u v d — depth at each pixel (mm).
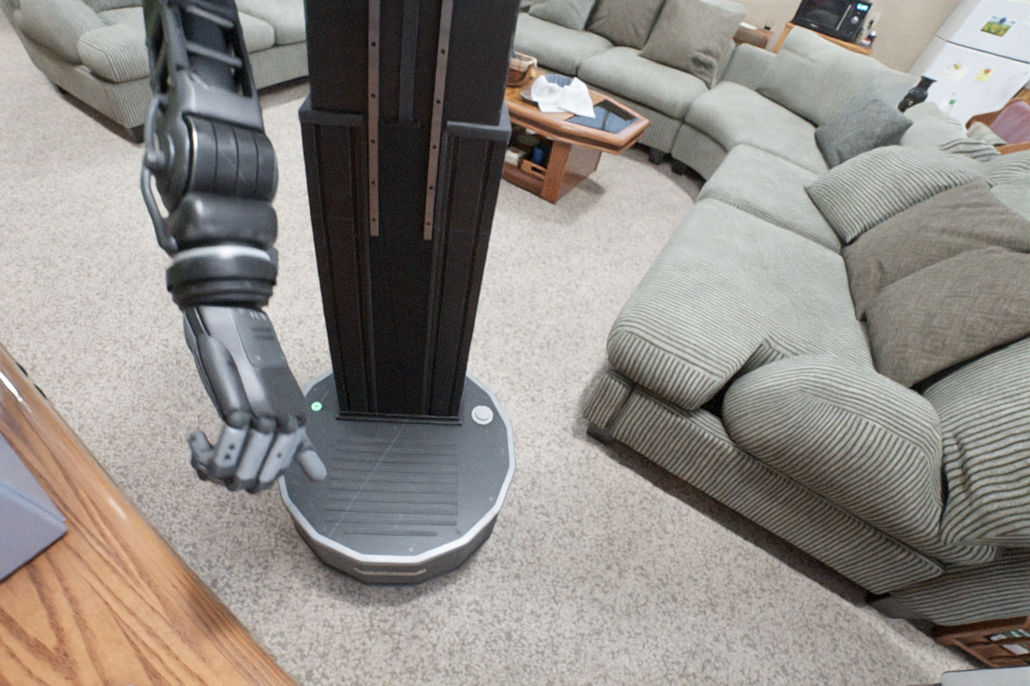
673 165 2707
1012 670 683
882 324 1065
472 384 1136
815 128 2431
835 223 1516
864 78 2192
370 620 948
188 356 1334
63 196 1759
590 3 2926
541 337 1621
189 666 313
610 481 1278
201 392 1260
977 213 1065
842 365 888
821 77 2342
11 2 2037
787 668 984
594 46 2826
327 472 923
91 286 1454
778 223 1575
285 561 1000
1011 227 985
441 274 750
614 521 1196
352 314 795
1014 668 681
